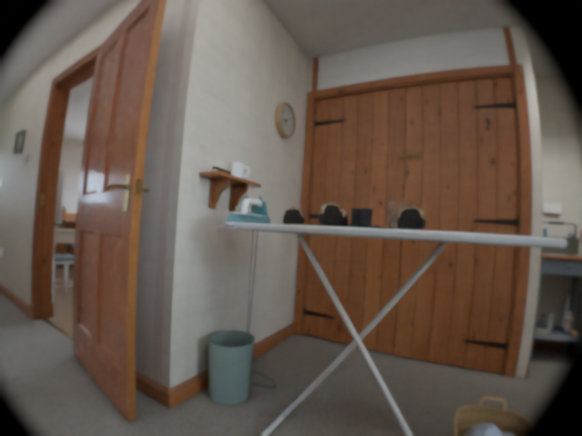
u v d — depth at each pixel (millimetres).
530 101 1581
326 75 2308
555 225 2013
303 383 1539
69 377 1343
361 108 2146
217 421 1158
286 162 2114
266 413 1244
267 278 1949
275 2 1742
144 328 1335
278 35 1926
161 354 1268
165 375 1252
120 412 1121
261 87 1776
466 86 1783
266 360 1807
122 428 1033
